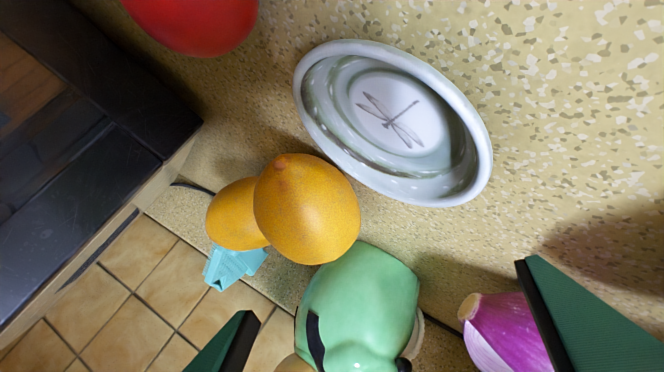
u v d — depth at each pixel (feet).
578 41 0.337
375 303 1.022
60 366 1.719
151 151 0.912
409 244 0.973
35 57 0.817
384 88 0.498
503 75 0.410
